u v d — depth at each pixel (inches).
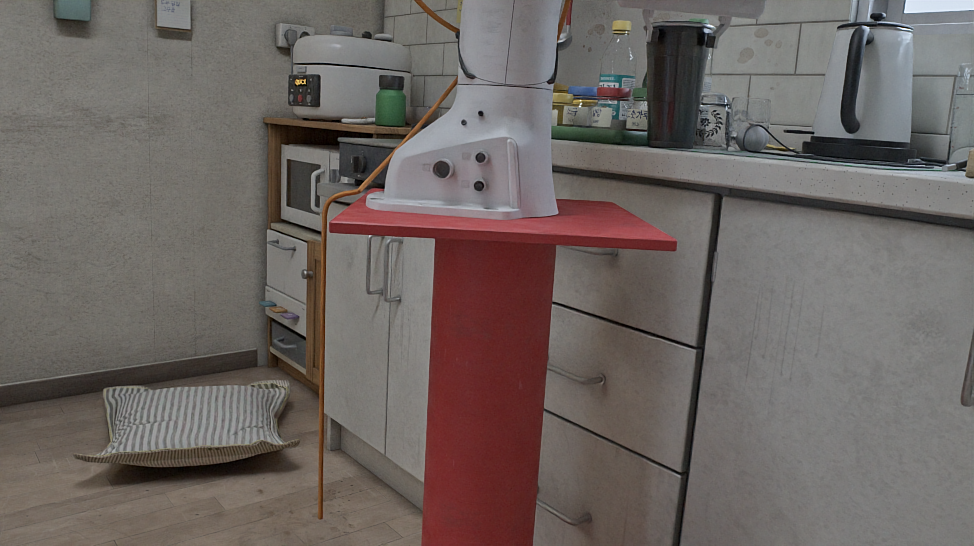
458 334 34.42
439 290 35.06
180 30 87.59
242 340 101.22
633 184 43.88
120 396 82.22
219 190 95.46
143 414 72.79
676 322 42.28
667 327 42.80
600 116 50.68
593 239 29.37
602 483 47.71
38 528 61.09
